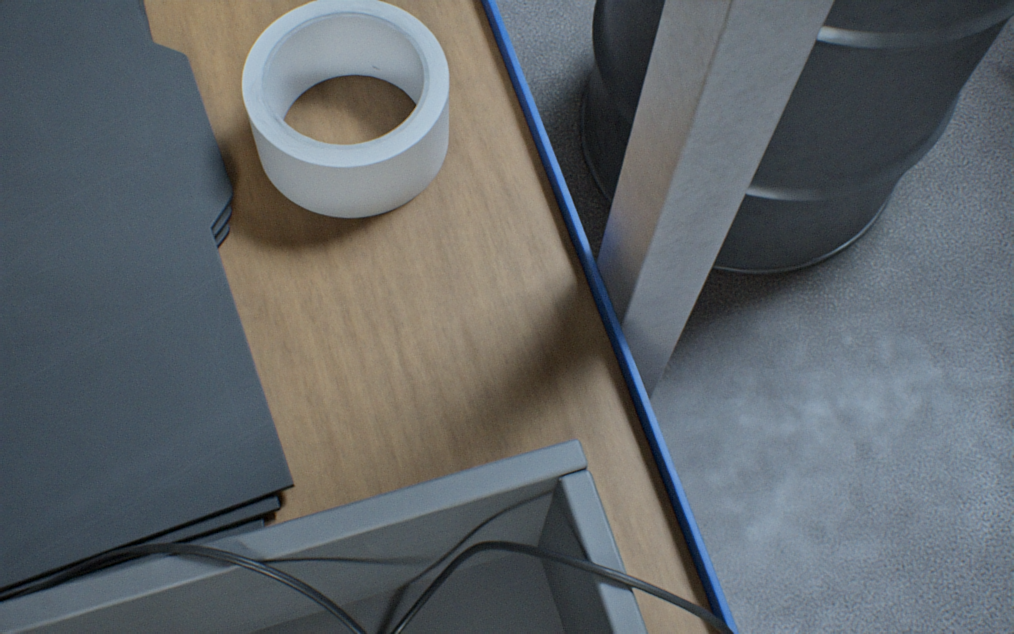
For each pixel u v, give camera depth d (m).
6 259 0.554
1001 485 1.480
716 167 0.460
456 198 0.591
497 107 0.615
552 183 0.594
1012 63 1.763
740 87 0.410
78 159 0.579
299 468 0.528
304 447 0.533
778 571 1.423
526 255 0.579
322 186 0.558
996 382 1.540
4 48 0.606
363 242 0.578
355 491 0.525
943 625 1.403
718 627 0.406
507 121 0.612
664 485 0.531
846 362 1.544
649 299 0.566
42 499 0.506
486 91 0.619
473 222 0.585
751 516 1.451
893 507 1.463
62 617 0.381
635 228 0.523
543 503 0.437
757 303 1.577
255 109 0.551
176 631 0.442
